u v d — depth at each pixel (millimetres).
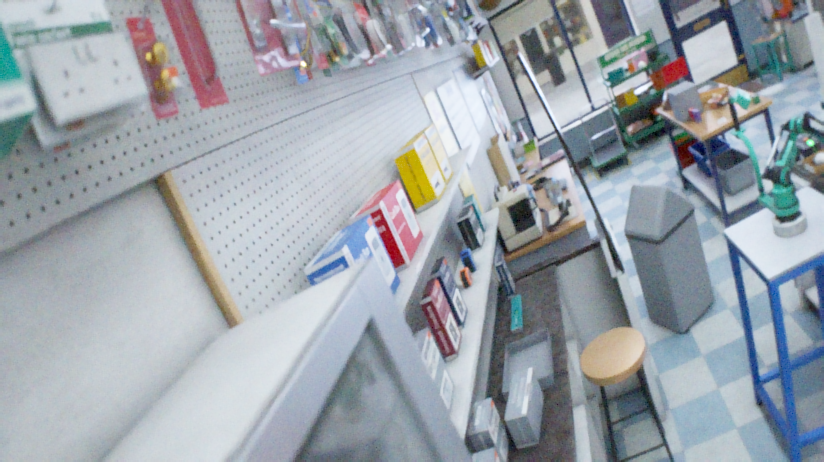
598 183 5913
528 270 2642
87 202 587
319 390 430
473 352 1358
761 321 2410
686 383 2434
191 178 798
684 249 2703
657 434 2277
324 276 942
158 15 832
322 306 554
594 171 6382
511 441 1560
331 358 465
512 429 1491
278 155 1079
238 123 975
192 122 843
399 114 2025
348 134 1476
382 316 592
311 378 426
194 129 842
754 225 1722
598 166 5964
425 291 1395
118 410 553
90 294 570
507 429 1625
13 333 456
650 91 6091
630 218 2906
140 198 702
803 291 2211
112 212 644
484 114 4610
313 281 951
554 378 1717
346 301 527
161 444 435
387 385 671
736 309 2632
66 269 547
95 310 570
